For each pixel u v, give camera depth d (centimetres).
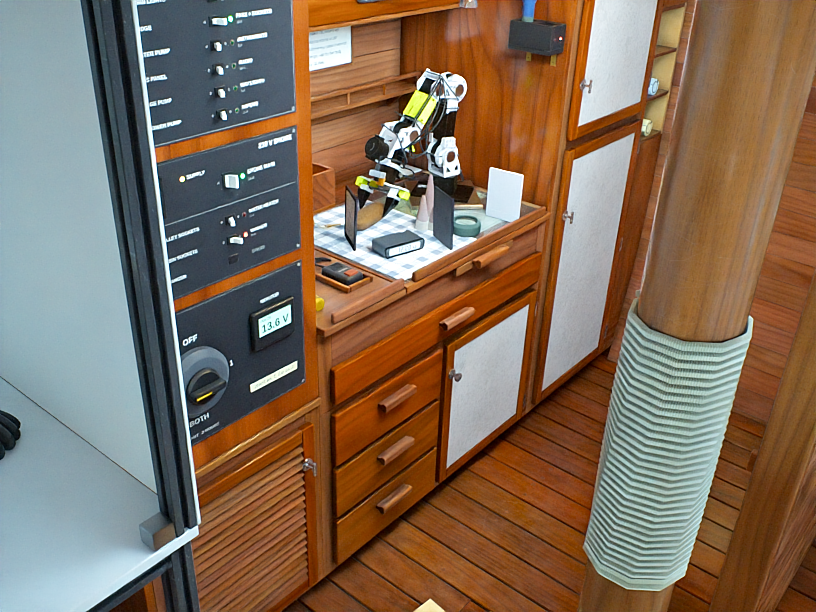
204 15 131.8
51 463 140.3
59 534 125.9
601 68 241.1
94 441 143.5
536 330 272.2
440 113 239.3
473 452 262.1
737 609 169.3
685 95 62.0
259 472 181.7
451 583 228.6
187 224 143.7
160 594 172.0
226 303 157.6
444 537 244.0
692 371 69.2
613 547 81.2
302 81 153.5
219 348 160.3
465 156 262.1
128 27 90.9
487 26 239.4
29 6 104.3
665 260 67.1
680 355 68.4
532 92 237.5
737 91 58.4
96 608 119.4
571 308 284.7
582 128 243.7
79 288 124.9
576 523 250.9
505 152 251.4
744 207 62.3
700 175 62.3
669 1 265.0
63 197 117.4
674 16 278.9
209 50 134.9
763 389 297.8
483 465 273.6
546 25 219.4
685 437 72.4
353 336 193.8
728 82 58.5
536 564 235.8
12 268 138.7
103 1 87.5
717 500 262.9
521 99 240.8
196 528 128.6
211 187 145.0
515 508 255.9
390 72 264.5
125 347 122.2
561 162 245.1
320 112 232.5
